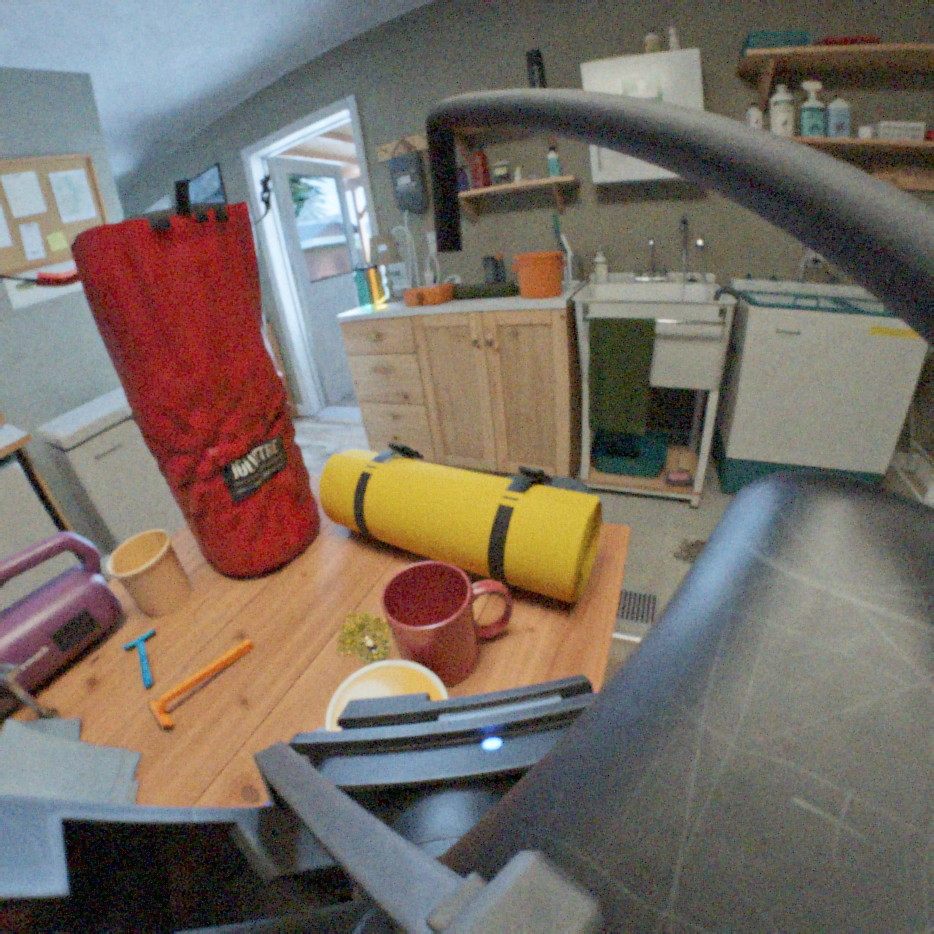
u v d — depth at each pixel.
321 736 0.108
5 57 0.912
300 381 3.148
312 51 1.752
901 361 1.015
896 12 0.725
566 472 1.771
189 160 2.576
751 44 0.937
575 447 1.858
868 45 0.736
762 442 1.426
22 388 1.335
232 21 1.287
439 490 0.459
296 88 1.961
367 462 0.532
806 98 1.040
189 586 0.519
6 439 1.005
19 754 0.271
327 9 1.384
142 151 2.391
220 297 0.405
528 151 1.682
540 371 1.612
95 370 1.629
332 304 3.325
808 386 1.240
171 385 0.397
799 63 0.934
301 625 0.450
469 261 2.104
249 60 1.672
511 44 1.438
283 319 2.912
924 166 0.922
